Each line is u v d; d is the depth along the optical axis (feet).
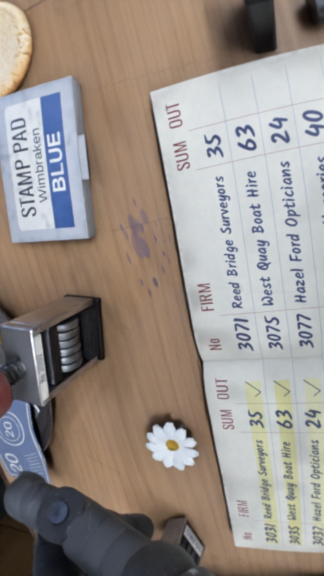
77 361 0.747
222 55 0.592
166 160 0.623
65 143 0.694
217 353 0.693
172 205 0.641
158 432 0.813
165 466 0.888
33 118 0.703
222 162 0.593
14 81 0.711
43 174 0.730
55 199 0.736
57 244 0.812
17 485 0.279
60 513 0.246
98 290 0.809
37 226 0.770
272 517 0.759
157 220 0.716
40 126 0.703
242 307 0.640
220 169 0.597
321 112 0.522
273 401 0.670
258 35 0.500
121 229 0.748
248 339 0.654
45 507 0.254
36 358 0.610
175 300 0.751
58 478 1.052
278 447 0.695
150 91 0.651
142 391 0.845
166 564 0.198
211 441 0.819
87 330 0.785
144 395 0.846
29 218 0.772
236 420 0.708
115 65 0.657
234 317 0.650
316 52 0.499
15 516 0.265
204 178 0.609
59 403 0.952
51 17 0.669
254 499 0.759
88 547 0.219
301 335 0.619
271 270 0.606
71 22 0.660
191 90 0.577
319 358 0.642
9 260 0.874
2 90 0.720
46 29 0.680
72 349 0.729
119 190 0.726
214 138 0.587
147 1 0.603
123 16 0.625
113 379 0.865
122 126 0.687
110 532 0.226
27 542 4.718
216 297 0.652
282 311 0.618
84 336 0.792
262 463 0.721
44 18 0.675
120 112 0.681
